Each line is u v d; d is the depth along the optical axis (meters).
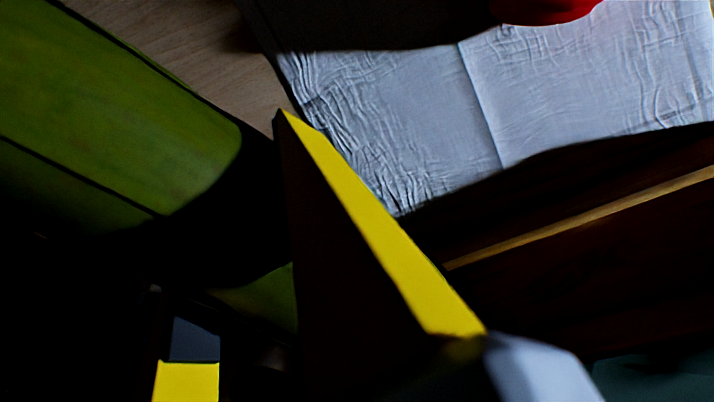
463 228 0.347
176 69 0.361
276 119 0.061
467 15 0.283
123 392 1.912
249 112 0.358
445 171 0.331
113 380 1.894
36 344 1.577
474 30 0.285
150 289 0.285
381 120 0.329
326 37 0.314
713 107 0.266
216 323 0.070
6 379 1.453
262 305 0.056
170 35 0.349
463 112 0.309
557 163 0.305
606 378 0.367
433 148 0.326
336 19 0.307
